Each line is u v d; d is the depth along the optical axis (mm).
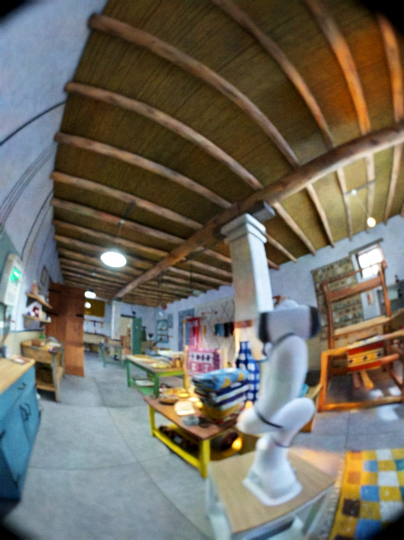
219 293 5851
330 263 3021
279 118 932
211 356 1427
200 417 885
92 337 6712
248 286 1566
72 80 384
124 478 388
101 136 1088
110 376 3216
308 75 391
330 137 853
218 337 5338
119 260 2173
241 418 358
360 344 975
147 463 617
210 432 690
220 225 2150
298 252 3546
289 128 1006
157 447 879
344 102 459
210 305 6012
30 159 636
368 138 538
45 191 1287
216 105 917
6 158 348
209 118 1057
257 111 850
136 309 8798
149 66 497
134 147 1319
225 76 615
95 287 5852
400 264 1436
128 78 566
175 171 1704
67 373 2361
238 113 974
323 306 2973
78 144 998
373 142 518
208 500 216
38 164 811
